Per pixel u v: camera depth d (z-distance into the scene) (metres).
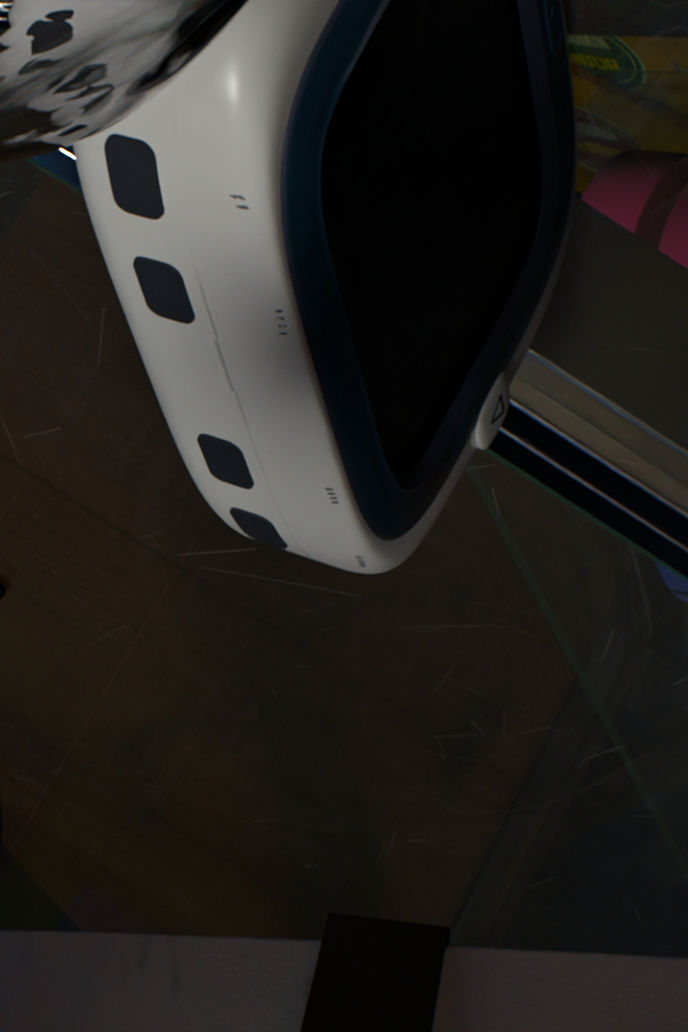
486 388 0.438
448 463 0.433
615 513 0.558
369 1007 0.195
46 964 0.204
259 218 0.346
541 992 0.197
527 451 0.556
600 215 0.548
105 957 0.204
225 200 0.346
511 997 0.197
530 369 0.539
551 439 0.545
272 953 0.203
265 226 0.347
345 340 0.377
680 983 0.198
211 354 0.380
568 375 0.534
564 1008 0.196
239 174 0.341
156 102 0.342
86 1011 0.199
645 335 0.540
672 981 0.198
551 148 0.431
